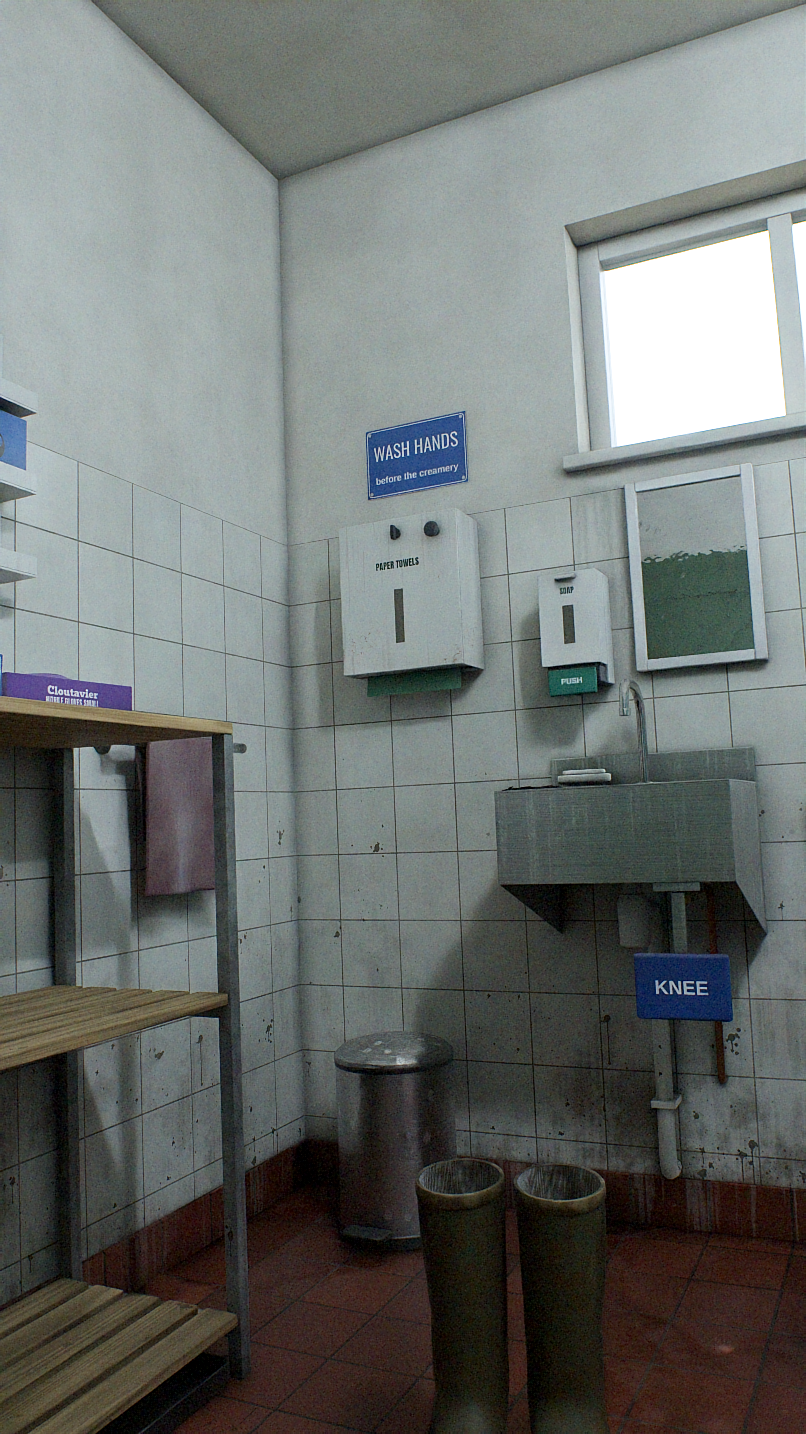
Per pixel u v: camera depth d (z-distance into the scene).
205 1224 2.054
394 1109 2.027
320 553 2.534
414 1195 2.014
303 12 2.110
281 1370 1.564
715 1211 2.015
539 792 1.872
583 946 2.180
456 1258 1.236
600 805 1.822
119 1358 1.421
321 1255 1.991
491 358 2.377
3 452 1.655
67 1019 1.414
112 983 1.892
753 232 2.287
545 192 2.351
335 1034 2.415
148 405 2.124
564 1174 1.335
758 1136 2.001
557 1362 1.197
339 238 2.583
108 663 1.955
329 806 2.468
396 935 2.368
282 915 2.421
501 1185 1.282
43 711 1.294
